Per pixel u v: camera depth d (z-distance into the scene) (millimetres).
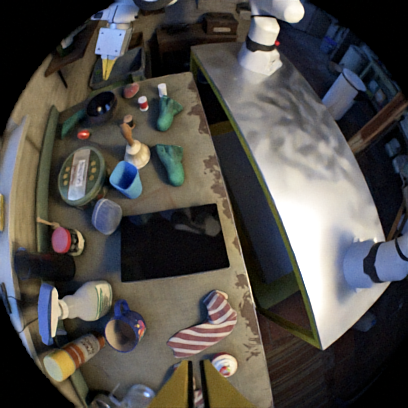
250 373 456
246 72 682
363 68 1961
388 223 1665
